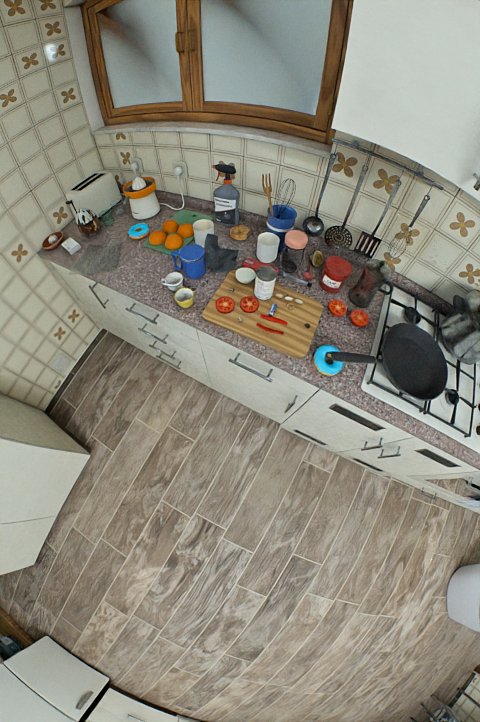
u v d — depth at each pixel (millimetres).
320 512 1329
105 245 969
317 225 851
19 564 850
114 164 1006
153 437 1510
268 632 993
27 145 584
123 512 1309
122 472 1411
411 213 634
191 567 1188
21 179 677
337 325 803
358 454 1227
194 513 1329
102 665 737
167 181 1007
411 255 763
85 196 907
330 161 589
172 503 1348
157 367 1704
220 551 1236
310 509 1339
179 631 984
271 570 1186
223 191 851
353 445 1132
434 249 684
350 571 1157
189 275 856
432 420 660
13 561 797
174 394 1628
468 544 1113
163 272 891
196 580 1154
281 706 600
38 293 1110
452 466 747
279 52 388
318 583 1137
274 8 203
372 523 1282
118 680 674
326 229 881
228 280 853
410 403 660
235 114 678
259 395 1176
